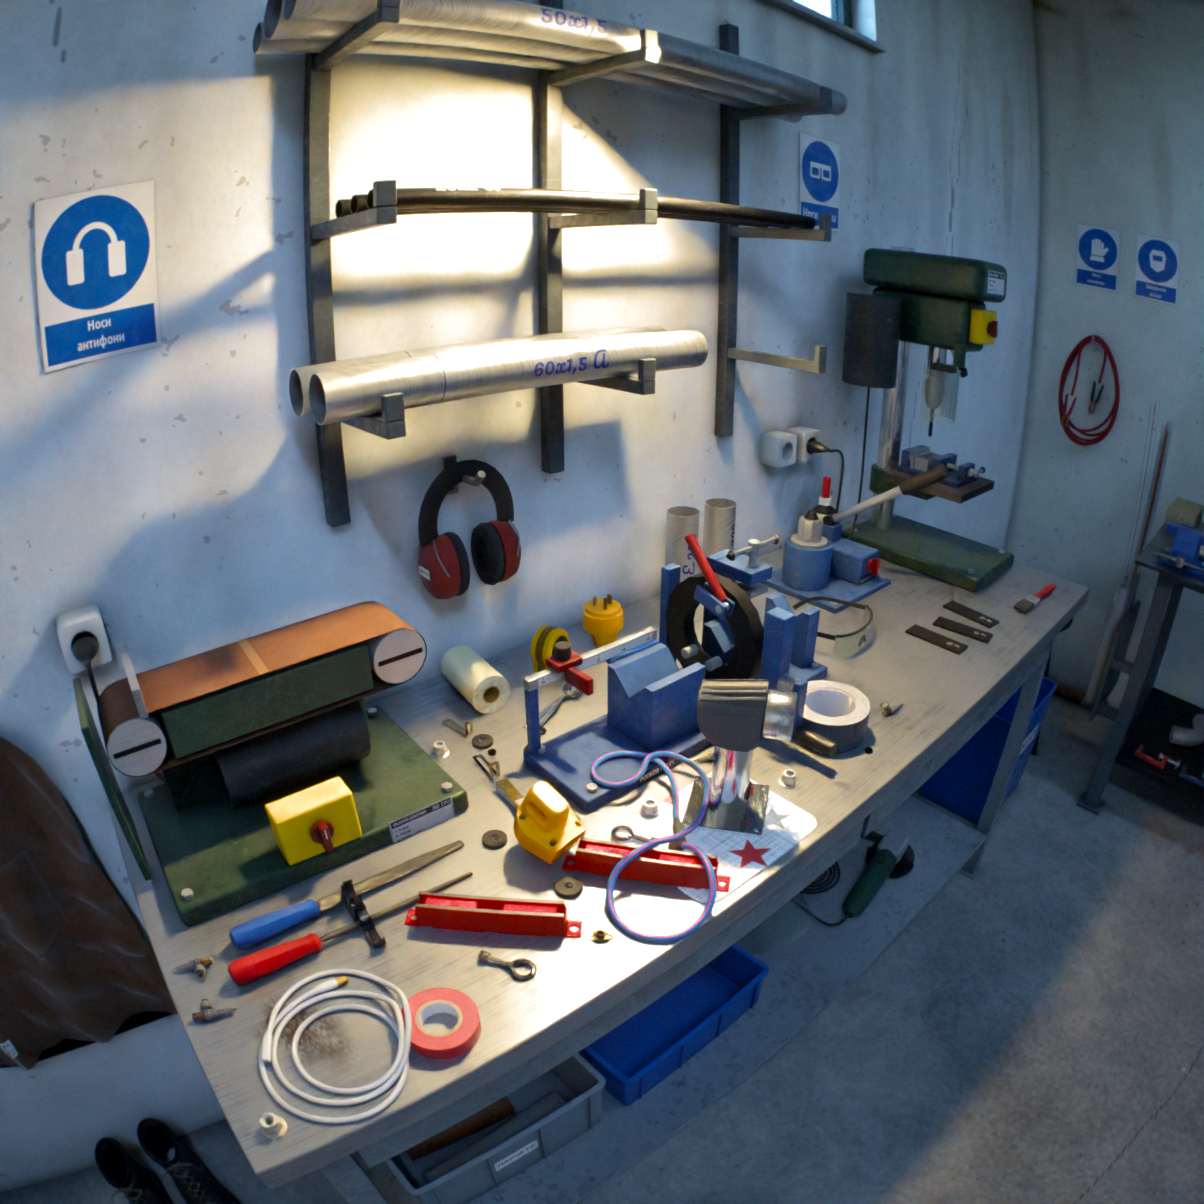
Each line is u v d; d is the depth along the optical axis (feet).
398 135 2.978
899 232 5.743
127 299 2.475
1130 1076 3.983
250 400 3.005
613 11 3.378
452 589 3.699
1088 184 7.079
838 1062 4.690
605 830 3.027
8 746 2.562
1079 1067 4.209
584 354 3.269
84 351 2.425
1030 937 5.556
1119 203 6.861
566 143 3.548
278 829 2.533
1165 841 6.350
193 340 2.740
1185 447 7.215
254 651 2.748
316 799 2.652
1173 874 5.893
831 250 5.216
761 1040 4.435
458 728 3.676
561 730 3.677
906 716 3.736
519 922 2.475
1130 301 7.227
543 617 4.536
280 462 3.195
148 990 3.257
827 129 4.776
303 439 3.234
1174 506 6.873
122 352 2.540
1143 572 8.074
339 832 2.718
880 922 5.349
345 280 3.099
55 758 2.794
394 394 2.650
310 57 2.497
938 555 5.449
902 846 5.769
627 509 4.702
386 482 3.590
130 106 2.147
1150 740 6.863
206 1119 3.866
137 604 2.921
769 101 3.752
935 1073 4.466
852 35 4.494
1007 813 7.125
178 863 2.547
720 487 5.209
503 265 3.593
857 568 5.085
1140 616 8.231
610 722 3.580
